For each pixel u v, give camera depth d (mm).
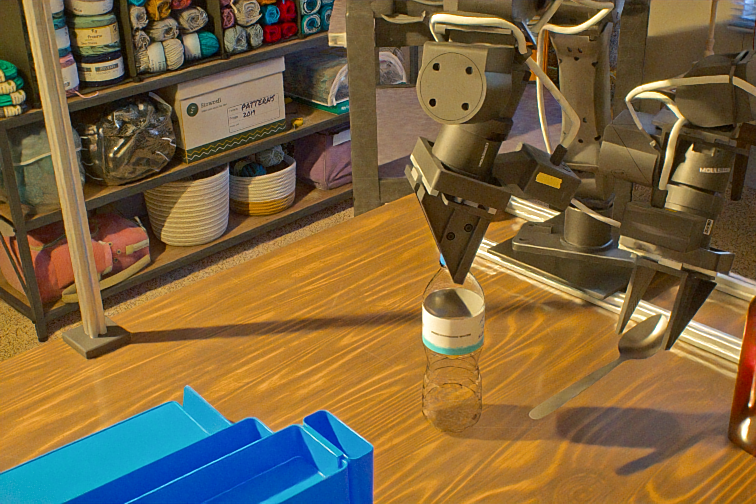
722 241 3224
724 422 1011
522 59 834
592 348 1142
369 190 2019
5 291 2889
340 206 3556
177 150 2994
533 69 845
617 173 1015
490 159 879
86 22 2646
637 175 1002
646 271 1015
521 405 1046
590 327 1184
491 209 867
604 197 1231
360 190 2019
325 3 3197
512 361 1123
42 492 933
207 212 3075
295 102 3500
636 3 1850
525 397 1059
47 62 1024
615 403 1045
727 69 923
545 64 3718
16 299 2844
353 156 1986
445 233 899
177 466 871
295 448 846
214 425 988
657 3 3640
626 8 1852
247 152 3091
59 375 1122
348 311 1234
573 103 1152
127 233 2944
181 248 3114
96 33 2660
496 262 1337
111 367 1134
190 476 783
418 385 1085
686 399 1048
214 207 3086
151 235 3206
